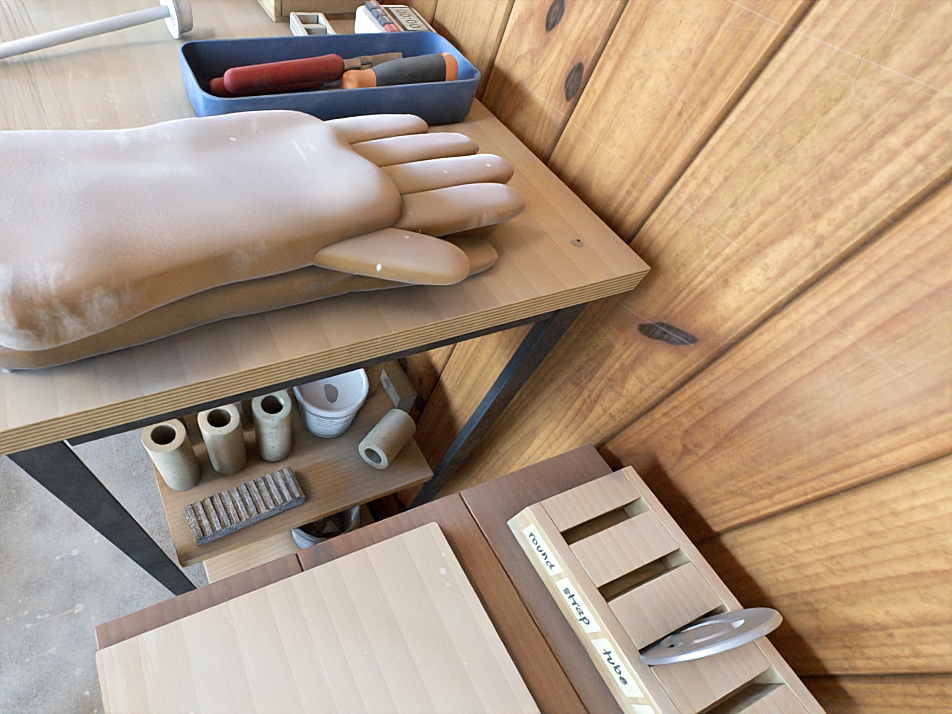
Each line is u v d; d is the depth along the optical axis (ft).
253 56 1.129
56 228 0.596
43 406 0.672
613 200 1.061
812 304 0.797
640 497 1.077
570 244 0.992
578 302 0.982
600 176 1.072
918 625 0.799
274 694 0.868
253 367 0.745
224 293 0.724
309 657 0.906
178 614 0.957
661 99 0.910
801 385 0.847
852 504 0.831
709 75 0.829
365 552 1.020
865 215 0.707
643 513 1.055
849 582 0.872
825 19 0.683
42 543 3.006
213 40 1.075
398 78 1.091
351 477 1.905
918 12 0.607
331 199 0.717
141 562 1.435
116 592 2.905
